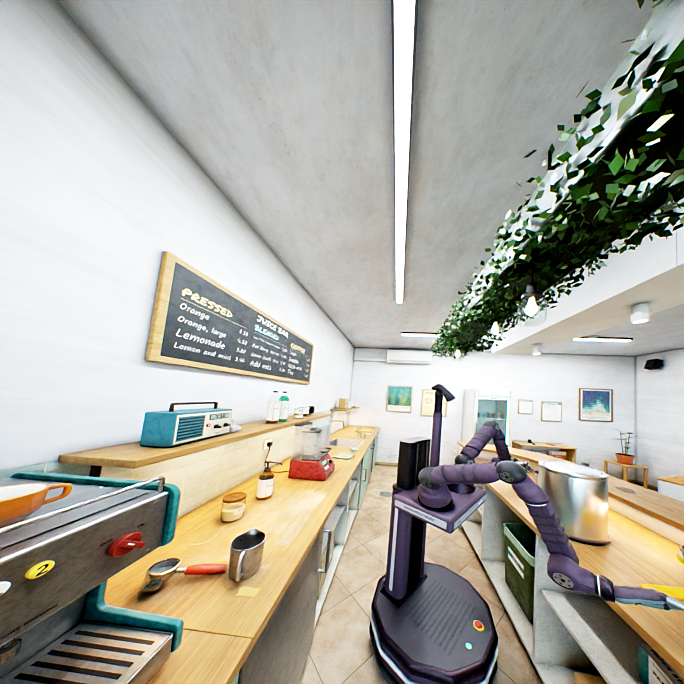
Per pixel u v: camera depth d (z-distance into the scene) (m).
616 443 3.754
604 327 1.591
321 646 1.082
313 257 1.500
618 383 3.830
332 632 1.148
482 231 1.199
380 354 4.175
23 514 0.331
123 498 0.422
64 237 0.577
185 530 0.863
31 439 0.549
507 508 1.630
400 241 1.263
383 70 0.626
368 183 0.960
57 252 0.567
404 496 1.085
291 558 0.744
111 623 0.455
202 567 0.654
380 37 0.568
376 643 0.995
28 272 0.526
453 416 3.984
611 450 3.750
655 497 1.129
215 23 0.559
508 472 0.737
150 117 0.741
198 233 0.940
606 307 1.273
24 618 0.288
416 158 0.851
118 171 0.671
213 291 1.005
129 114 0.686
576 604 0.942
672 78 0.326
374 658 1.043
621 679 0.689
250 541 0.736
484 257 1.414
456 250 1.361
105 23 0.567
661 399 3.417
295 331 1.857
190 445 0.755
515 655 1.084
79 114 0.586
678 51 0.278
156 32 0.578
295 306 1.823
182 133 0.805
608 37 0.552
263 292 1.400
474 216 1.104
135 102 0.699
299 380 1.946
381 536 1.959
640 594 0.546
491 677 0.933
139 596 0.584
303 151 0.845
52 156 0.548
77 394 0.622
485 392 3.425
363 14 0.535
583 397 3.842
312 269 1.645
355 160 0.868
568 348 3.549
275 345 1.533
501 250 0.772
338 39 0.575
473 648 0.934
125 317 0.716
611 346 3.314
